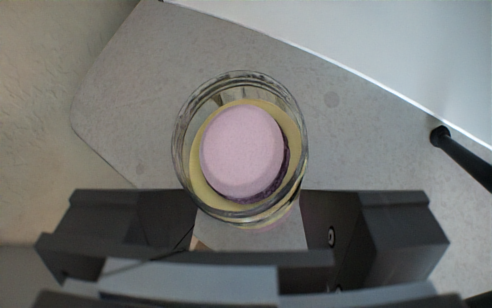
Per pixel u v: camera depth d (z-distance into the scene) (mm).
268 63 233
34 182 277
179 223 120
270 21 242
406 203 71
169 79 245
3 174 236
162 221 96
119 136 237
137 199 73
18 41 201
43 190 294
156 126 233
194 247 931
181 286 51
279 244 189
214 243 197
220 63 241
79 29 254
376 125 203
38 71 231
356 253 75
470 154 144
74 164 330
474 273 158
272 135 127
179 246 119
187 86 240
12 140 233
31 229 295
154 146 227
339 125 207
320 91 218
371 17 228
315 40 229
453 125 188
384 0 232
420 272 67
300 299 54
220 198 145
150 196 84
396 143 196
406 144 194
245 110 132
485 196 171
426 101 197
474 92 192
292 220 193
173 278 52
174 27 265
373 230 66
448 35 211
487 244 162
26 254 267
